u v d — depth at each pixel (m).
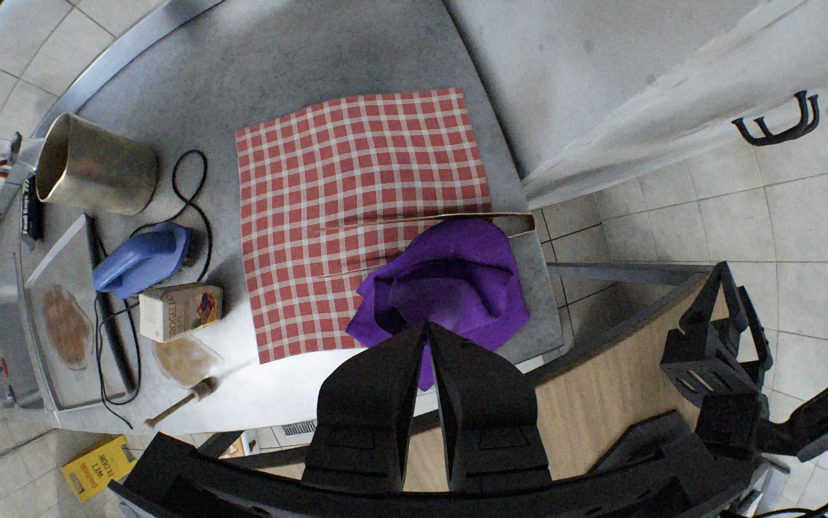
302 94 0.293
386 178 0.295
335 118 0.293
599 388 0.277
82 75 0.221
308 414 0.291
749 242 0.493
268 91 0.291
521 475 0.051
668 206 0.798
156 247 0.226
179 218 0.287
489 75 0.307
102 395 0.260
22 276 0.268
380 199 0.294
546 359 1.060
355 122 0.294
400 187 0.295
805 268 0.310
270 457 0.291
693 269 0.339
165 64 0.285
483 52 0.295
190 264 0.287
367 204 0.294
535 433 0.061
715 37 0.062
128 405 0.281
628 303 1.167
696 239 0.702
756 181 0.426
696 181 0.642
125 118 0.283
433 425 0.278
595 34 0.133
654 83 0.111
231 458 0.301
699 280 0.302
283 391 0.291
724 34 0.057
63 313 0.272
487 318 0.264
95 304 0.261
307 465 0.054
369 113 0.294
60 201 0.155
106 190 0.204
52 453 0.559
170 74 0.286
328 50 0.294
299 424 1.185
